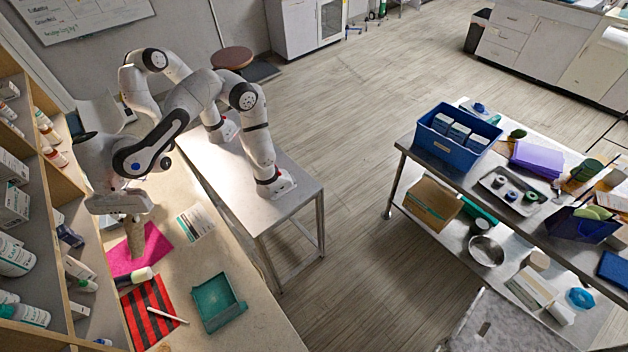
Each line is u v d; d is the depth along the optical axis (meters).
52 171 1.015
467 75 3.799
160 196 1.578
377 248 2.282
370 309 1.993
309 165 2.893
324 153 2.992
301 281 2.141
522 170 1.595
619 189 1.480
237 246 1.361
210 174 1.629
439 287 2.067
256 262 2.122
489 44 3.765
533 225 1.375
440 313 1.956
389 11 5.263
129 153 0.774
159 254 1.348
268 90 3.791
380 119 3.302
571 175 1.553
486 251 1.957
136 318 1.171
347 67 4.071
